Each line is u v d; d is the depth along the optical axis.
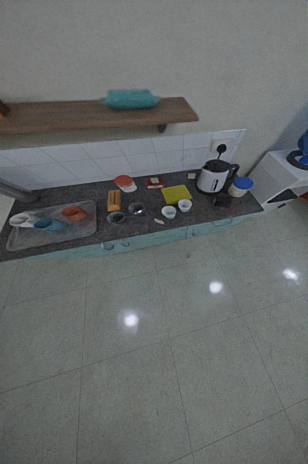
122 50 0.362
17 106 0.398
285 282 1.262
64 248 0.596
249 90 0.527
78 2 0.286
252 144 0.826
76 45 0.338
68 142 0.566
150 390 0.878
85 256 1.024
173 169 0.874
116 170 0.770
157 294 1.169
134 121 0.384
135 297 1.151
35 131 0.353
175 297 1.163
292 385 0.913
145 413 0.828
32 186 0.746
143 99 0.388
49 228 0.586
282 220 1.638
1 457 0.731
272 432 0.808
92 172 0.744
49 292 1.147
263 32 0.387
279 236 1.519
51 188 0.780
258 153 0.926
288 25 0.385
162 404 0.849
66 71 0.376
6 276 1.199
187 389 0.886
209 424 0.815
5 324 1.025
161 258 1.337
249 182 0.713
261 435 0.801
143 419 0.815
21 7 0.278
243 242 1.463
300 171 0.768
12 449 0.745
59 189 0.778
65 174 0.716
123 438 0.777
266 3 0.340
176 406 0.847
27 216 0.635
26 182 0.709
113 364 0.934
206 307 1.132
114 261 1.304
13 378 0.883
